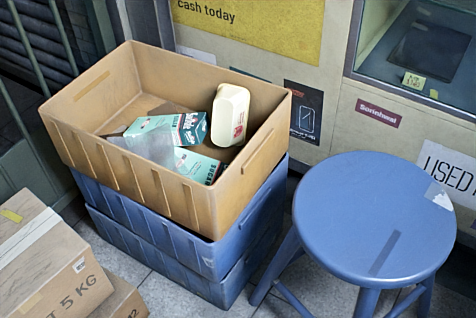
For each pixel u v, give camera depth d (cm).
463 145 91.2
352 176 80.3
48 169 116.2
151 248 105.4
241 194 83.8
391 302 109.1
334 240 71.0
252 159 79.9
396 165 81.6
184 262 97.8
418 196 76.6
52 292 79.0
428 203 75.4
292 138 121.3
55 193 122.1
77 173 100.3
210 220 78.2
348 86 98.6
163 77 105.9
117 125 106.3
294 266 117.4
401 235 71.3
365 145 107.9
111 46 116.1
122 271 117.3
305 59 100.2
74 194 127.8
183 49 121.1
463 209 103.1
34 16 142.0
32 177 112.1
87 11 107.8
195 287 107.7
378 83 93.4
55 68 158.3
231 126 92.8
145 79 110.3
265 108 94.8
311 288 112.8
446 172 98.8
